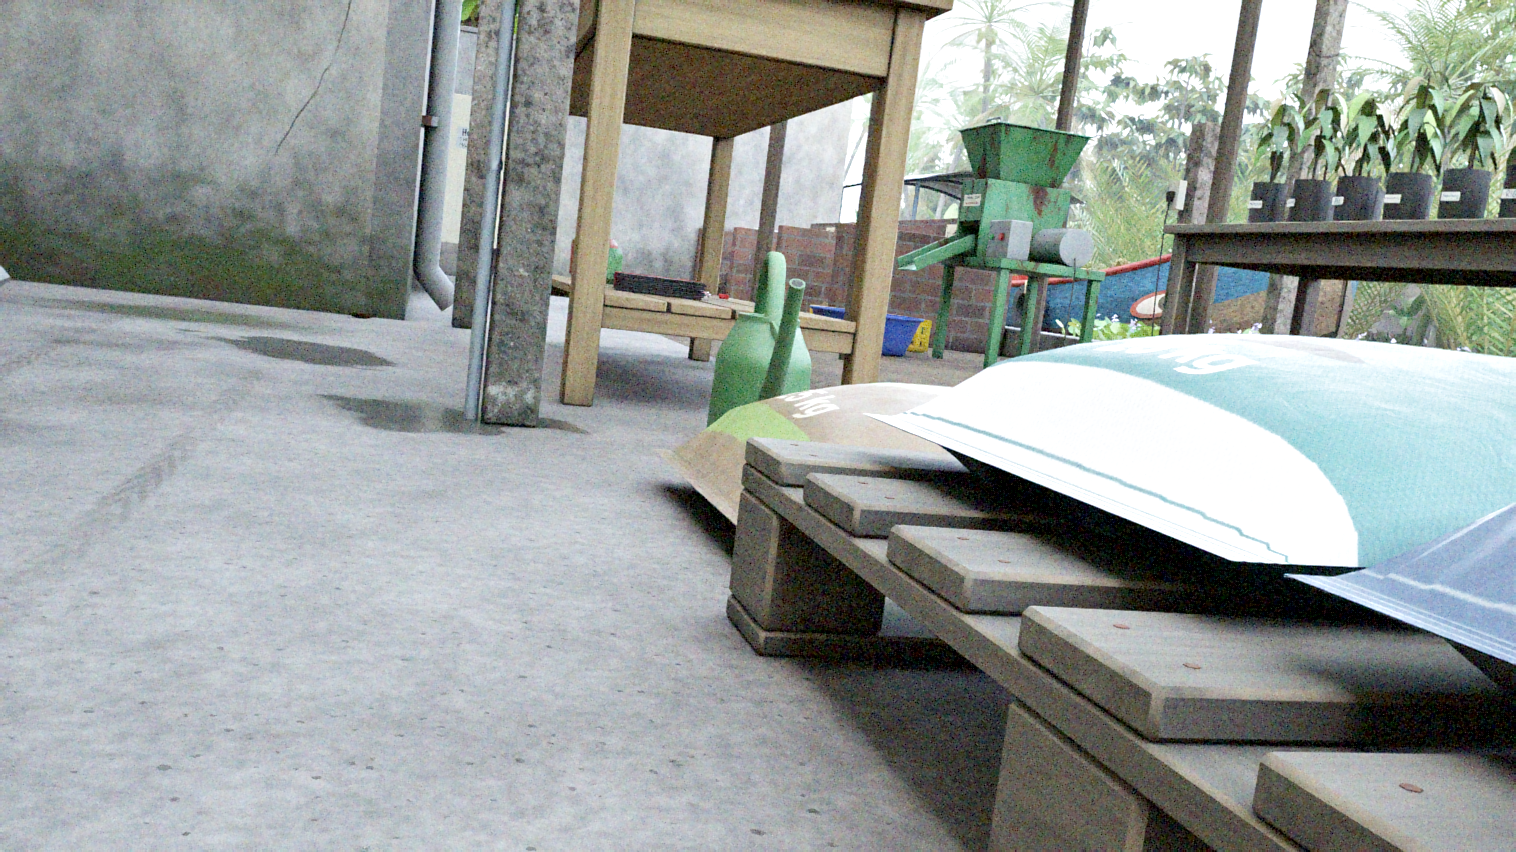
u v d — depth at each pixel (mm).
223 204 3637
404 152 3745
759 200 9936
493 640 824
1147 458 618
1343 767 356
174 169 3589
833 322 2274
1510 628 393
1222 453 579
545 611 905
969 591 557
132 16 3504
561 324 4654
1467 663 497
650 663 816
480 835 549
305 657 748
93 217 3553
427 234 3874
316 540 1028
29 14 3438
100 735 604
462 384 2289
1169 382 649
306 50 3633
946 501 743
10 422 1382
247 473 1263
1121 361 704
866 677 842
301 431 1557
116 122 3533
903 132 2251
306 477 1279
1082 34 6059
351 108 3688
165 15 3525
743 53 2178
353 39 3661
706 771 650
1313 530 514
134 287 3608
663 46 2205
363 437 1569
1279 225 3576
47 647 713
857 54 2220
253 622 801
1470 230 2922
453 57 3829
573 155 9508
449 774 608
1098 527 690
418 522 1138
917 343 5898
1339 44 4418
